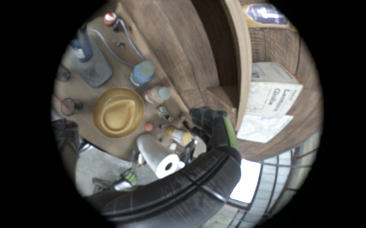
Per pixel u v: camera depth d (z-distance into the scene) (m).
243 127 0.438
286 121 0.197
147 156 0.245
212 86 0.330
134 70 0.315
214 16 0.108
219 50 0.194
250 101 0.143
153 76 0.416
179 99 0.522
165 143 0.544
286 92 0.071
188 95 0.473
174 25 0.170
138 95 0.342
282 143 0.298
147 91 0.399
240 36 0.058
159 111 0.443
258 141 0.460
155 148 0.269
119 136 0.272
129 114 0.258
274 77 0.083
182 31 0.184
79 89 0.109
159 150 0.258
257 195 0.817
